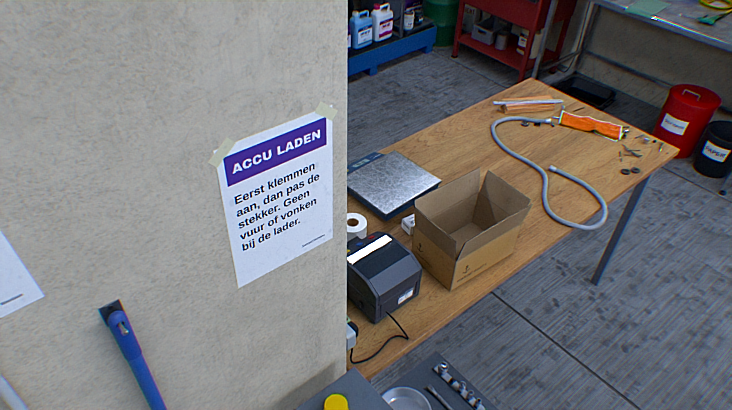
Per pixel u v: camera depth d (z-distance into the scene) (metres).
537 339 2.729
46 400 0.825
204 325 0.966
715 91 3.960
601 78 4.598
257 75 0.747
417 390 1.581
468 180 1.865
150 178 0.728
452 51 4.885
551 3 3.919
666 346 2.711
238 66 0.720
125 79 0.633
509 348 2.688
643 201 3.508
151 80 0.654
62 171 0.645
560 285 2.987
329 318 1.236
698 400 2.503
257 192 0.869
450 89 4.502
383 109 4.264
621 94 4.479
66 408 0.861
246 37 0.704
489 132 2.460
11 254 0.660
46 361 0.784
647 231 3.307
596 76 4.625
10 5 0.523
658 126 3.838
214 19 0.663
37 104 0.587
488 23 4.858
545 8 4.068
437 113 4.233
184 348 0.965
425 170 2.160
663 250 3.192
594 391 2.526
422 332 1.667
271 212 0.916
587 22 4.485
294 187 0.919
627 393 2.522
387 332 1.665
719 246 3.223
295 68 0.783
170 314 0.895
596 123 2.518
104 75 0.615
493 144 2.392
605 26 4.383
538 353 2.669
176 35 0.643
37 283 0.705
